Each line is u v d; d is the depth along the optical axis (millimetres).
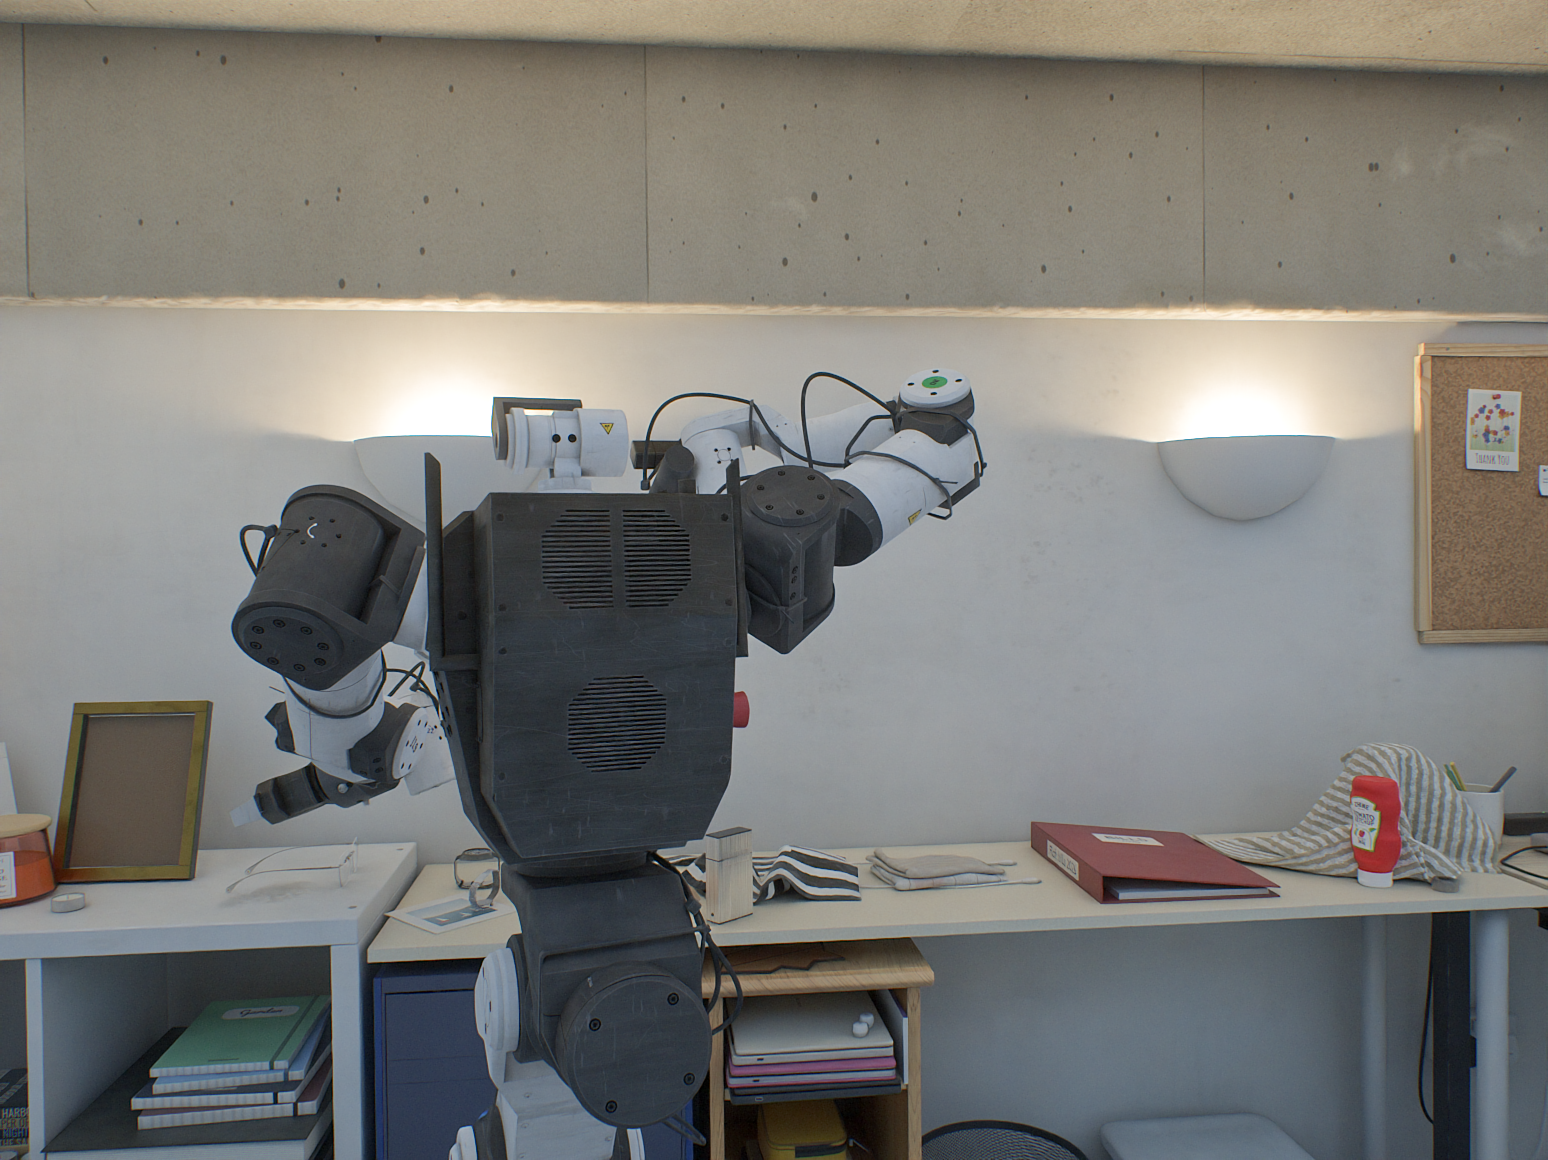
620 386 1914
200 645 1848
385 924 1580
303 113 1806
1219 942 2040
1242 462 1911
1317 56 1931
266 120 1800
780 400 1943
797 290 1893
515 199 1843
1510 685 2093
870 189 1904
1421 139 2006
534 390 1899
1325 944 2062
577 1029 874
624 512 944
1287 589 2045
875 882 1753
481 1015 1085
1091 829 1927
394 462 1768
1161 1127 1970
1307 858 1761
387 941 1511
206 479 1846
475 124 1834
